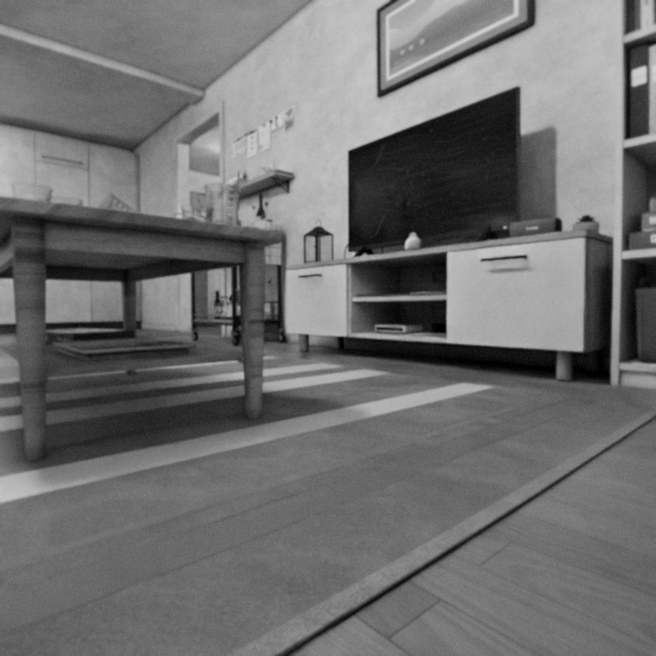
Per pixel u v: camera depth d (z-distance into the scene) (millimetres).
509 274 1573
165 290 5066
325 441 830
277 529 498
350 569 420
